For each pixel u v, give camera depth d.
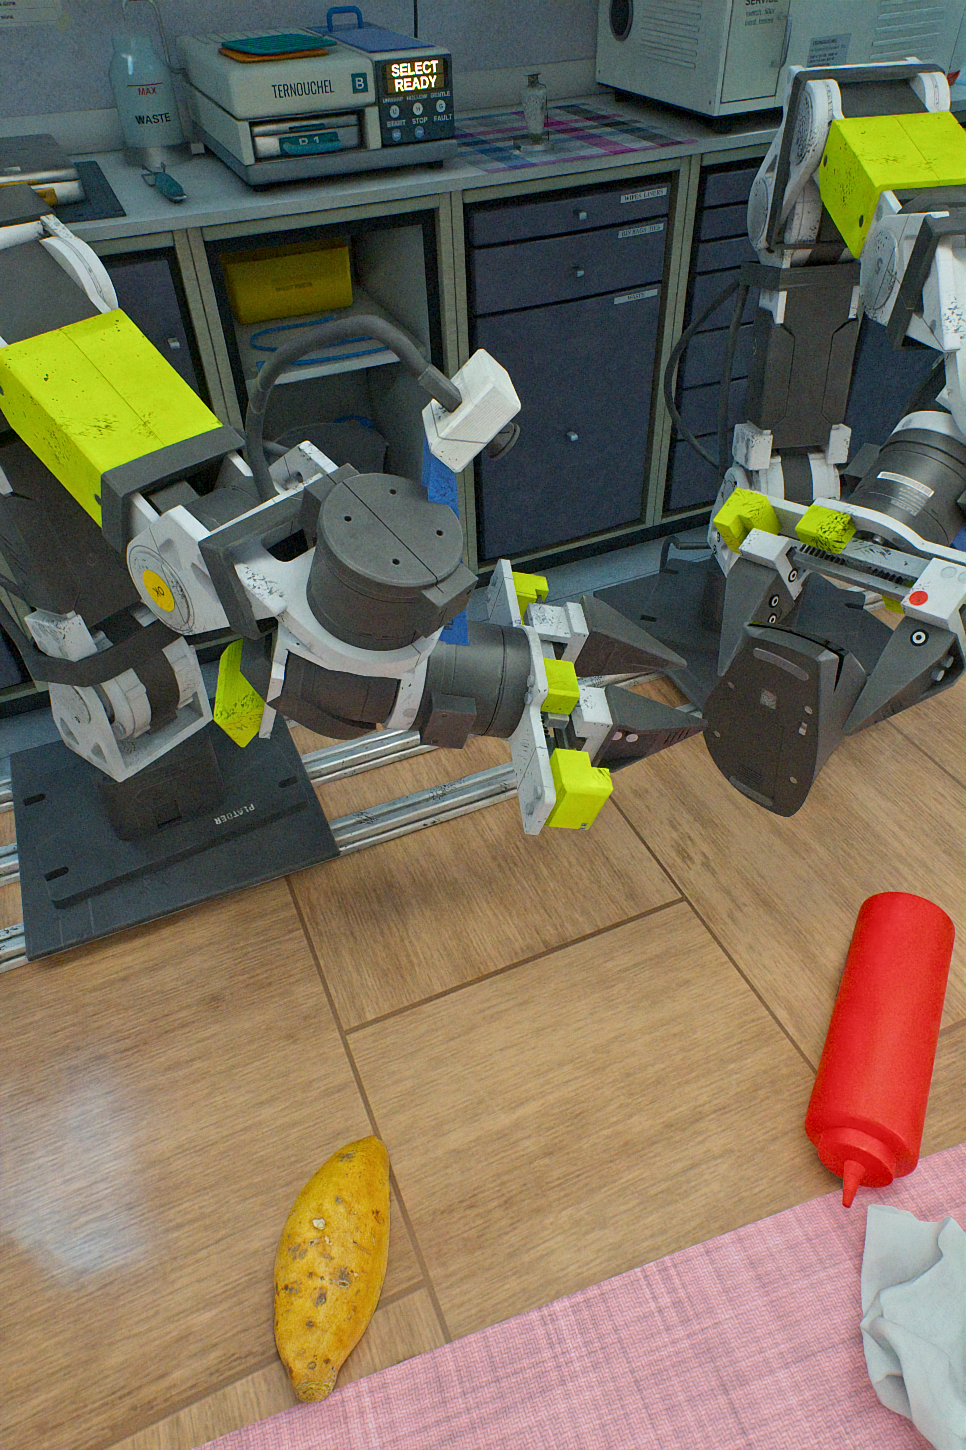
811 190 0.615
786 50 1.753
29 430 0.440
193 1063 0.576
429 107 1.642
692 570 0.897
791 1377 0.450
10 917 0.662
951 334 0.439
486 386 0.350
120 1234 0.506
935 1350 0.423
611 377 2.053
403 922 0.648
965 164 0.514
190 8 1.819
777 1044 0.575
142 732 0.610
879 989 0.540
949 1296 0.449
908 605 0.444
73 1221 0.512
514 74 2.099
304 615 0.387
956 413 0.449
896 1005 0.531
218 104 1.650
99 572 0.559
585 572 2.367
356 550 0.354
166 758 0.642
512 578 0.497
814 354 0.677
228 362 1.715
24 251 0.449
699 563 0.905
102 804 0.647
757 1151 0.528
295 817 0.688
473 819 0.717
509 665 0.434
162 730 0.650
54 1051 0.586
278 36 1.661
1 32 1.733
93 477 0.426
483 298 1.835
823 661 0.441
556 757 0.406
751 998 0.598
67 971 0.628
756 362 0.697
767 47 1.770
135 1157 0.536
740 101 1.809
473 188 1.707
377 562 0.354
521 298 1.861
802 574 0.519
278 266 1.972
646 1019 0.589
